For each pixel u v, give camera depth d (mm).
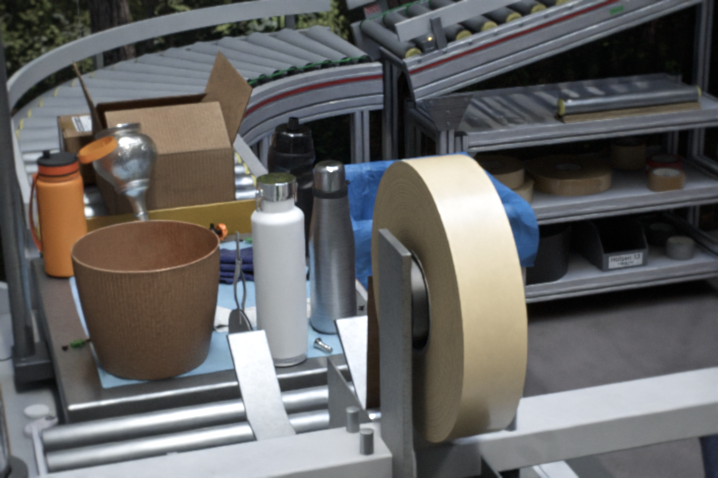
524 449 1200
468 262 1022
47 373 2200
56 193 2337
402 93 4462
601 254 4301
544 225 4270
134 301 1949
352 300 2148
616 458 3487
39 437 2075
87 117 2906
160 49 4191
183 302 1972
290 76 3714
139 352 1988
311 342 2130
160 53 3952
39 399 2194
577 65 4609
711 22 4583
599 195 4240
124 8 4121
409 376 1109
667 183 4232
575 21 3898
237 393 2015
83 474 1141
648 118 4100
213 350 2109
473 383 1034
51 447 1883
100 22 4114
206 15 4022
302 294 2031
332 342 2129
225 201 2602
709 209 4941
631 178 4386
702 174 4424
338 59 3808
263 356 1601
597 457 3493
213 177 2579
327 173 2075
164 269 1938
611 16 3925
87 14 4095
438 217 1040
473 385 1035
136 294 1944
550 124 4096
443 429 1088
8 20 4036
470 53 3841
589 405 1238
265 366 1594
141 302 1949
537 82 4587
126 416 1924
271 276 2003
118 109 2779
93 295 1970
